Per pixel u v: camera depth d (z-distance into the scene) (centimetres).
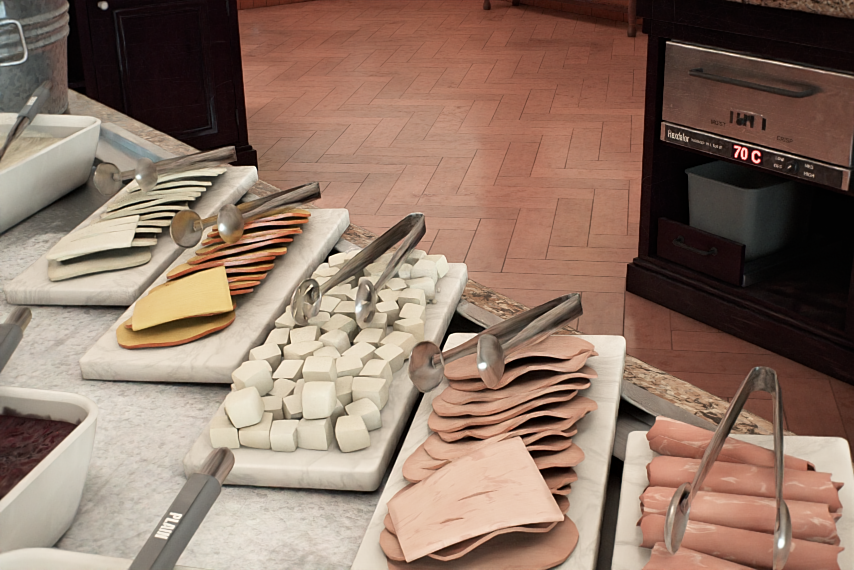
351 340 90.9
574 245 381.2
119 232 111.3
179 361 91.5
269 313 97.7
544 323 85.1
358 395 80.8
